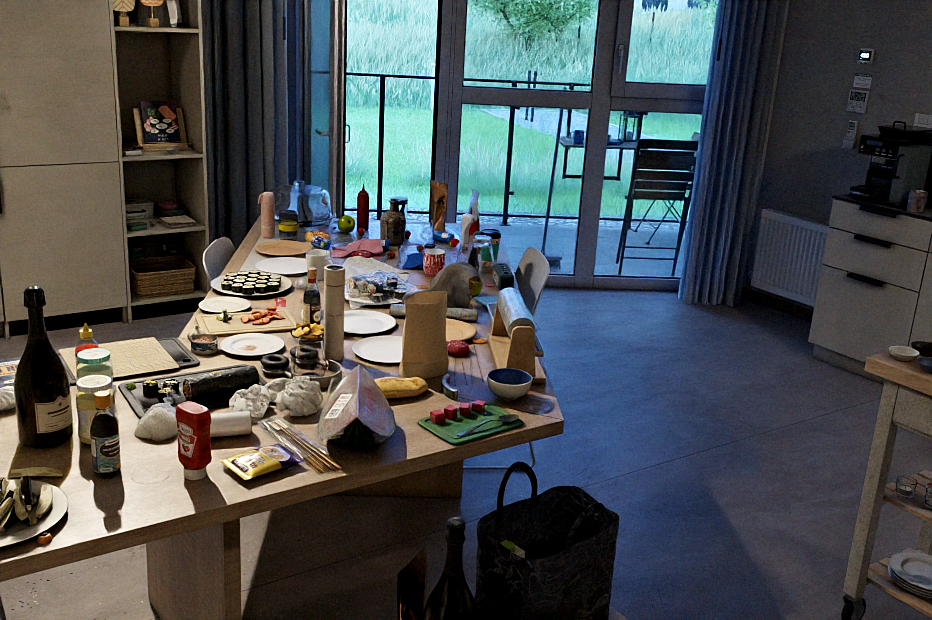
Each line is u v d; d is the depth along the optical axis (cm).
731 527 360.3
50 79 474.8
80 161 493.2
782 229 593.3
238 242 583.3
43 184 486.7
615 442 422.9
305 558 326.6
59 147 485.9
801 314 601.6
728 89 581.8
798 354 541.0
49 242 496.3
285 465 223.1
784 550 347.4
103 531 196.9
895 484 299.6
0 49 459.4
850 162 560.7
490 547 210.6
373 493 367.1
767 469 406.4
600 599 221.3
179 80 541.5
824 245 570.7
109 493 211.1
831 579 331.7
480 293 361.6
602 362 513.4
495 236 394.6
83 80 483.1
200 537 248.4
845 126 560.4
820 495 387.6
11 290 493.0
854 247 499.8
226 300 335.2
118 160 504.4
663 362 518.2
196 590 257.4
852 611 303.6
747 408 465.8
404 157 1318.0
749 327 581.1
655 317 589.9
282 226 411.8
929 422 272.1
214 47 550.4
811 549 349.1
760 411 463.2
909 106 527.5
